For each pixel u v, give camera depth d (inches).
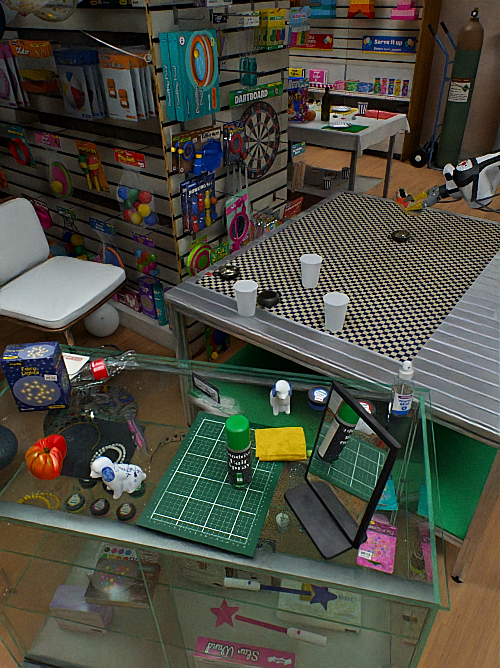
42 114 110.15
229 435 34.54
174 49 73.11
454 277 77.63
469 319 68.18
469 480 69.79
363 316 69.43
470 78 188.62
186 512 36.21
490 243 87.00
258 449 39.98
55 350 43.20
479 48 183.48
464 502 66.91
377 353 62.61
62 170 103.21
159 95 78.23
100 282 77.38
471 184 67.09
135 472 37.53
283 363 92.12
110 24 85.88
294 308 71.60
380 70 221.78
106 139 100.92
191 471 39.23
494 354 61.80
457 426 55.17
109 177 106.19
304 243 89.03
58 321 70.30
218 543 34.14
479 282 76.50
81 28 90.57
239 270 79.09
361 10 207.95
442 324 67.39
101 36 88.30
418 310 70.29
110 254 107.31
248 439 35.13
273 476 38.62
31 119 113.81
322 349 63.58
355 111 169.26
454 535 63.32
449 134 200.76
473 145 213.74
